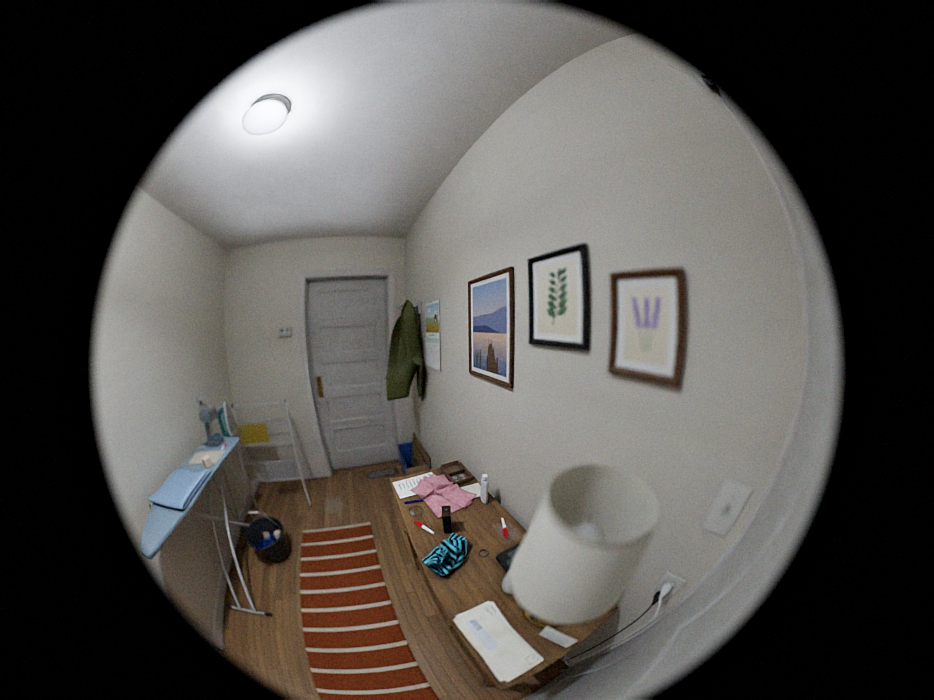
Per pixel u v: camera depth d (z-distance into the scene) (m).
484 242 0.809
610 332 0.408
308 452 1.897
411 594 0.902
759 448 0.132
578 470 0.370
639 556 0.191
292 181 0.753
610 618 0.311
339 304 1.959
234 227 0.900
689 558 0.198
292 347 1.716
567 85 0.258
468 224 0.900
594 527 0.292
